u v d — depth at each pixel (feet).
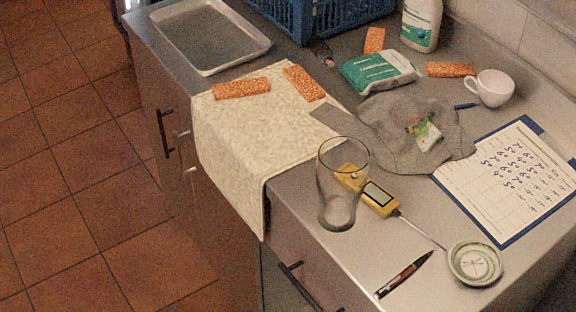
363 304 2.867
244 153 3.482
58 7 10.623
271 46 4.321
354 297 3.011
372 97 3.772
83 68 9.072
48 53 9.435
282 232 3.544
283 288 4.961
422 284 2.820
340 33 4.456
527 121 3.704
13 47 9.646
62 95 8.564
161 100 4.749
